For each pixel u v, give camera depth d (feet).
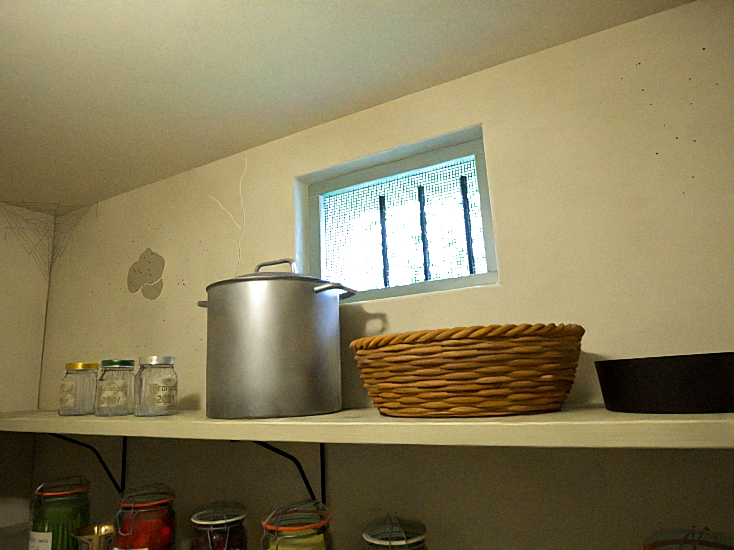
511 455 2.390
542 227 2.508
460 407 1.807
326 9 2.310
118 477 3.753
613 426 1.428
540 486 2.301
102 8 2.224
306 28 2.430
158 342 3.785
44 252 4.622
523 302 2.490
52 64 2.589
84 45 2.460
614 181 2.374
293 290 2.394
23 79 2.697
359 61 2.705
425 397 1.847
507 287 2.543
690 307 2.130
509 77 2.737
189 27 2.380
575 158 2.485
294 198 3.374
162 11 2.267
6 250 4.397
